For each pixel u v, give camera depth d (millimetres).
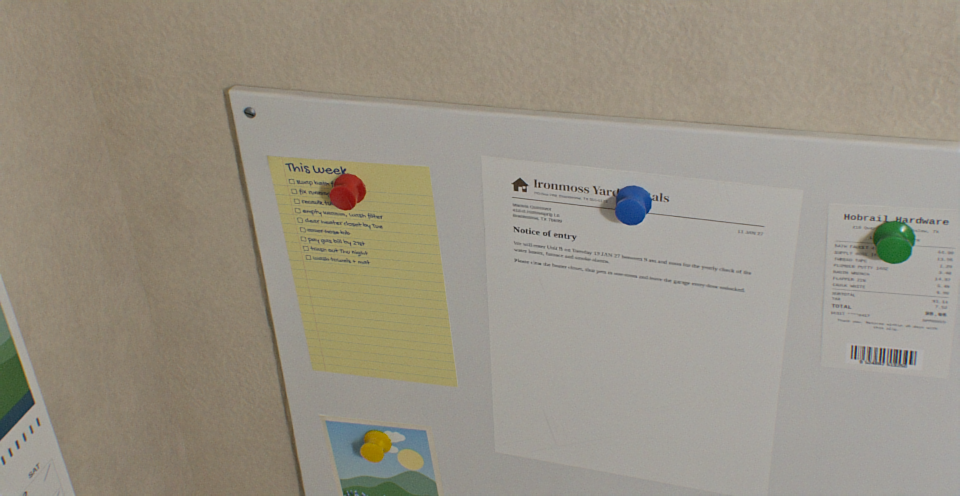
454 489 1018
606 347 887
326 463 1047
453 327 920
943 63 715
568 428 942
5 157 827
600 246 839
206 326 1015
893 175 748
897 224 761
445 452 997
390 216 878
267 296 976
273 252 931
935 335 801
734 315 838
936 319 794
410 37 807
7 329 846
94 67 898
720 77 758
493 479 998
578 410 928
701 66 758
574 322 883
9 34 819
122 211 967
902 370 823
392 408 987
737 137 764
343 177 867
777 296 820
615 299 860
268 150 878
